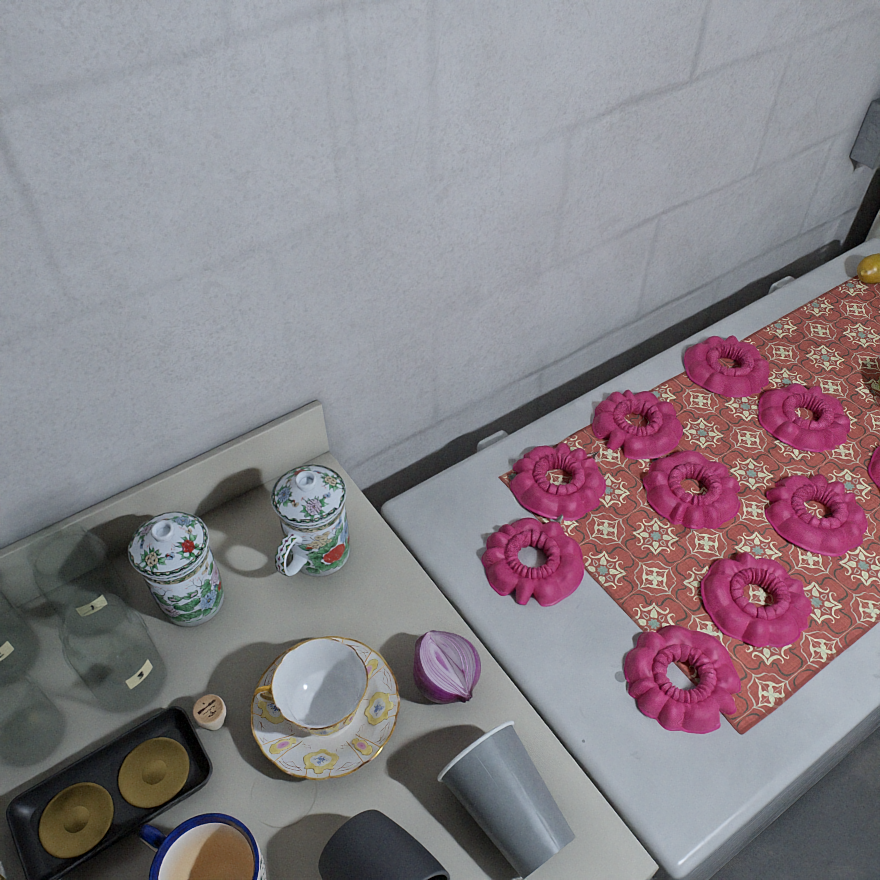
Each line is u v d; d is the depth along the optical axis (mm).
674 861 789
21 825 777
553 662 923
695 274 1384
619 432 1116
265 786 808
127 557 984
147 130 694
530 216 1047
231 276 838
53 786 800
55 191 682
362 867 681
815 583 986
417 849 700
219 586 917
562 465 1091
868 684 903
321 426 1049
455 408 1222
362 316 985
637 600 973
